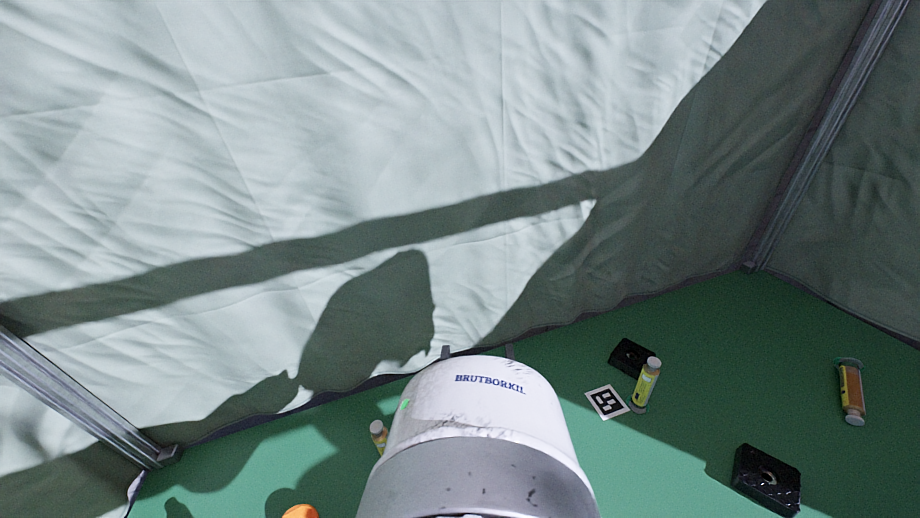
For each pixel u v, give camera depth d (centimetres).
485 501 7.4
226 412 46.5
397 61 30.0
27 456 31.7
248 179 31.0
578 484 9.0
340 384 49.5
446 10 29.0
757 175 53.2
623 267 54.4
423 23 29.1
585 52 34.5
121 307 34.2
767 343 50.1
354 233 37.6
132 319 35.2
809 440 38.6
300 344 44.4
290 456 43.3
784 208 56.8
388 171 35.0
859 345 48.2
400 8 28.0
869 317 51.5
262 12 25.7
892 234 46.9
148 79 25.7
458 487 7.8
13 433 31.5
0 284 29.3
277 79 28.3
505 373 13.3
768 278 61.9
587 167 41.7
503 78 33.4
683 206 51.5
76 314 32.8
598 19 32.9
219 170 30.0
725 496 35.0
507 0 29.9
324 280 40.0
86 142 26.0
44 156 26.1
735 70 41.4
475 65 31.9
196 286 34.8
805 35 41.6
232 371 42.6
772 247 60.8
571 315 56.6
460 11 29.2
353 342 47.0
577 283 53.0
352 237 37.9
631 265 56.3
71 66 23.6
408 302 44.9
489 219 41.8
